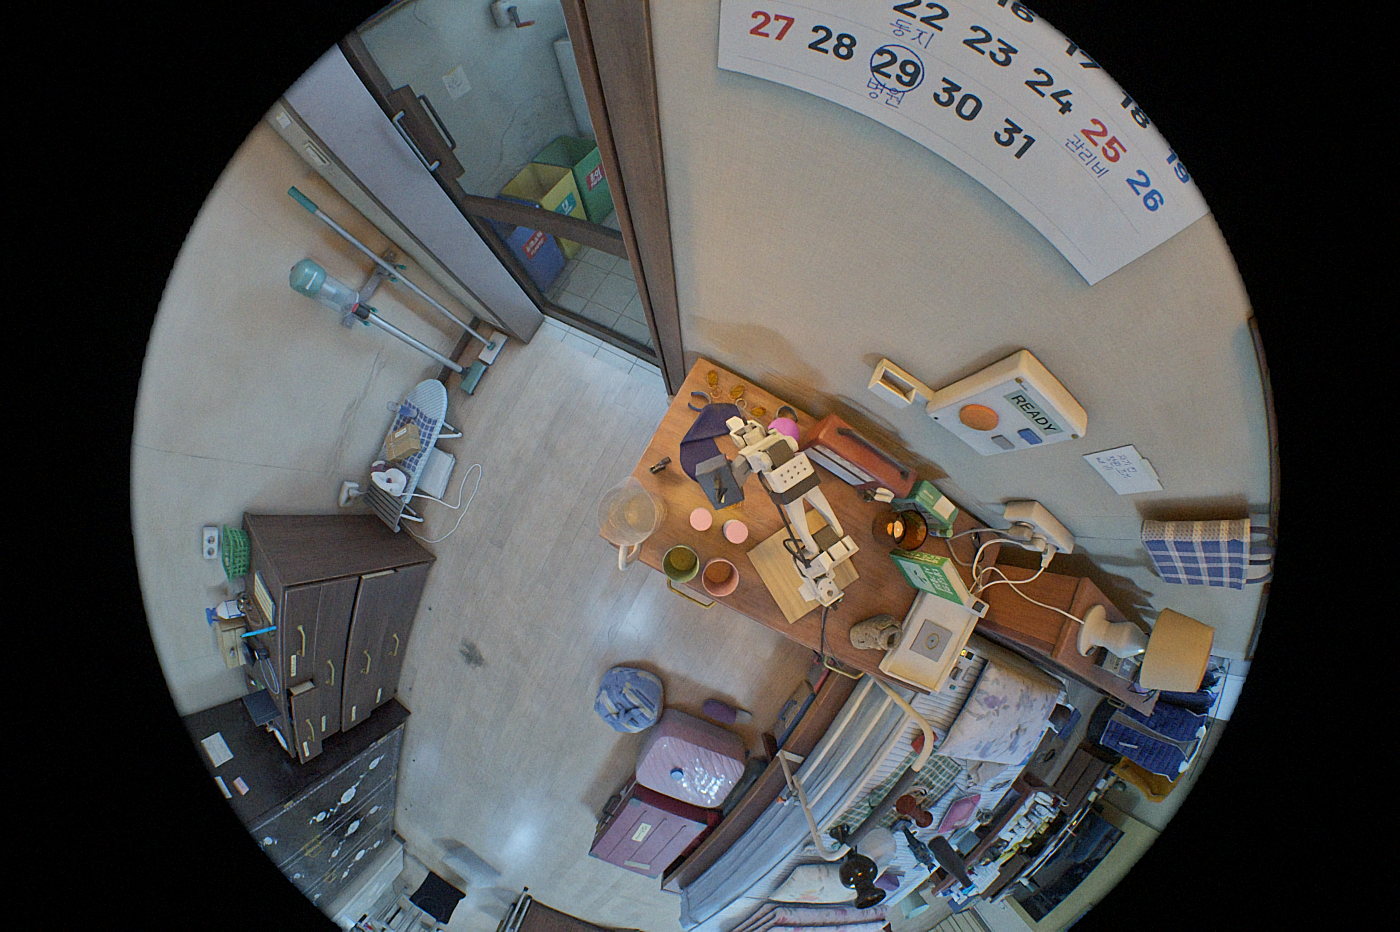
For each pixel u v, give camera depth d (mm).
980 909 916
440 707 1298
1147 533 224
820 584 556
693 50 130
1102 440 242
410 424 1131
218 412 361
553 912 1153
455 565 1353
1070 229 113
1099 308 143
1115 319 137
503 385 1410
